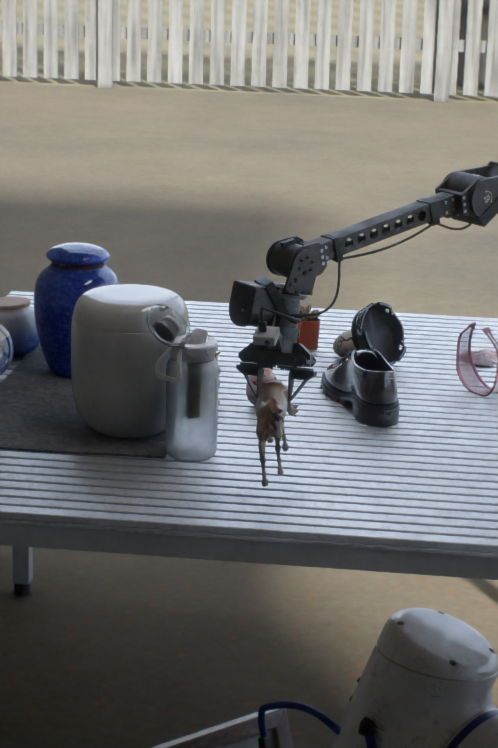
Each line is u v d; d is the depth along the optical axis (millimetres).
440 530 2917
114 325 3199
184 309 3271
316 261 3036
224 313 4199
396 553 2890
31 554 4499
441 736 1478
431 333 4081
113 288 3311
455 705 1486
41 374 3673
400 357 3804
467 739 1470
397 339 3845
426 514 2984
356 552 2897
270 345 2952
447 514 2987
